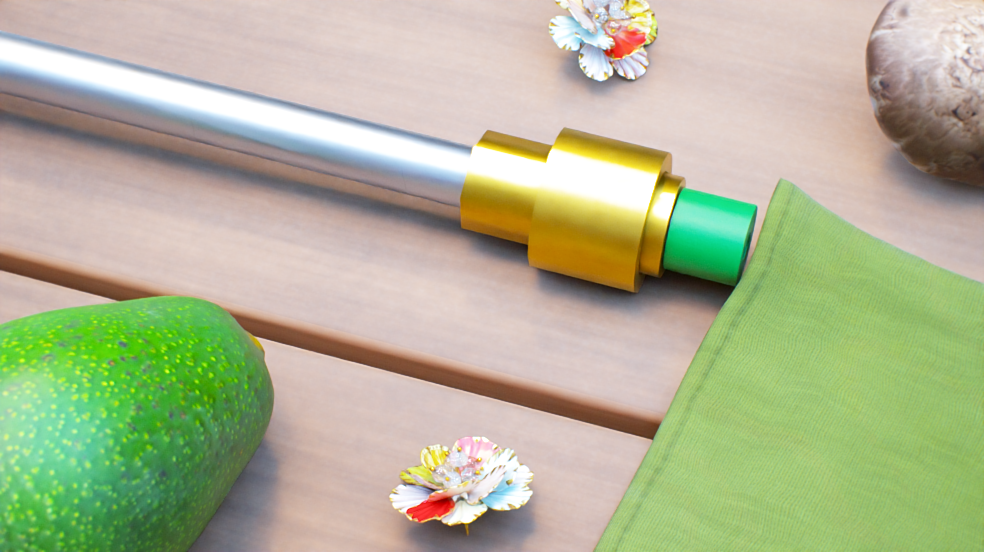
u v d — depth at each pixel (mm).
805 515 439
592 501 448
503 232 471
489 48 512
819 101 501
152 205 492
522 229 468
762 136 496
